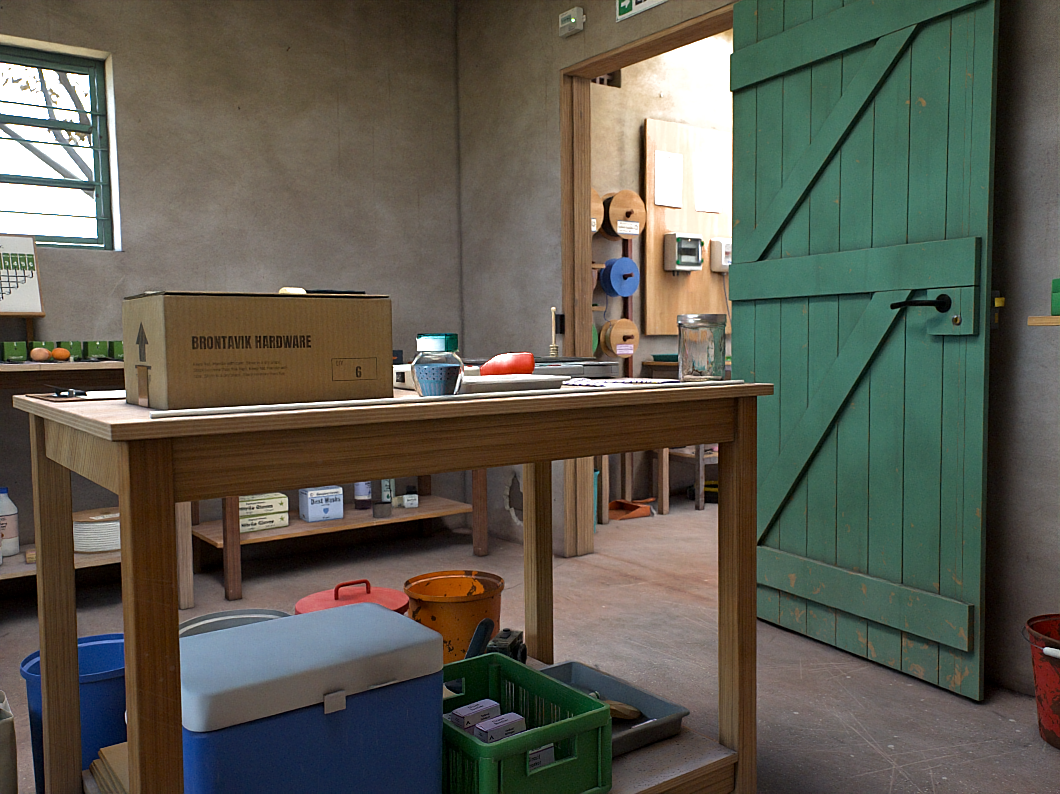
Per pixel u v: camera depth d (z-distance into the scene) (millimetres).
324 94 4138
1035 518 2428
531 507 2168
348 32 4193
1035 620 2283
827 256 2731
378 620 1462
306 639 1376
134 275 3709
